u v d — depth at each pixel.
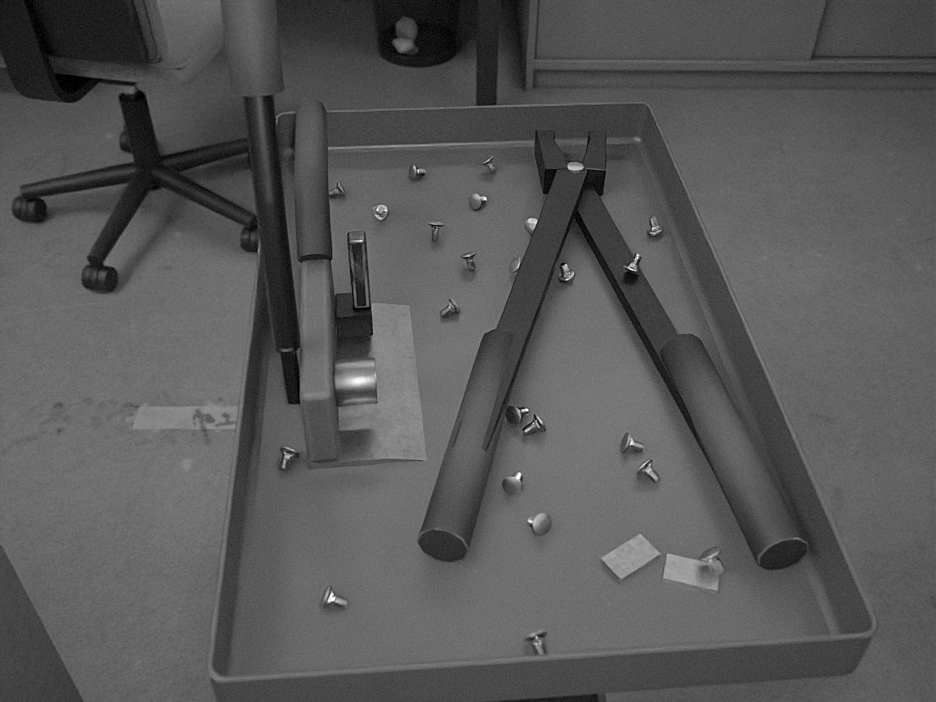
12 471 1.540
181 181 1.952
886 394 1.690
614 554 0.519
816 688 1.287
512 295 0.643
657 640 0.486
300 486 0.555
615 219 0.750
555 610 0.498
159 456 1.567
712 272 0.663
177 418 1.628
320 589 0.505
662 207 0.763
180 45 1.626
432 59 2.543
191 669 1.296
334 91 2.455
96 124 2.322
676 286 0.691
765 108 2.419
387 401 0.599
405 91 2.459
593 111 0.814
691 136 2.316
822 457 1.583
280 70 0.477
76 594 1.378
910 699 1.278
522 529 0.535
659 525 0.538
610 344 0.646
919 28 2.404
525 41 2.457
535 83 2.473
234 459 0.522
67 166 2.187
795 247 1.999
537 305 0.636
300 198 0.612
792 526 0.504
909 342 1.790
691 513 0.544
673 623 0.493
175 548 1.437
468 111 0.804
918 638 1.344
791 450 0.541
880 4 2.362
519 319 0.625
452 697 0.455
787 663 0.460
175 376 1.701
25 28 1.494
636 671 0.453
